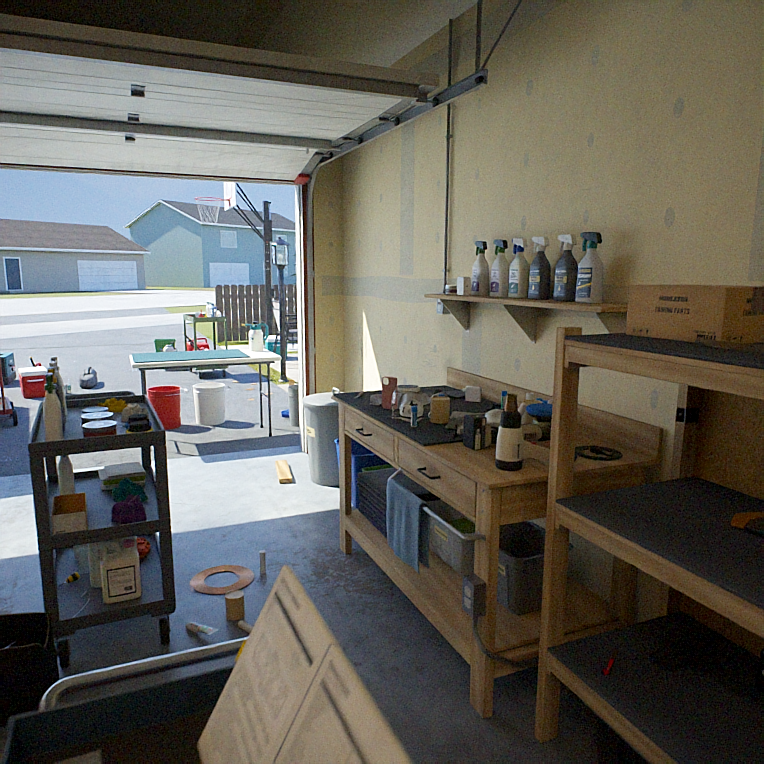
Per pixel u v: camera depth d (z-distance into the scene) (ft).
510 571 7.591
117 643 8.308
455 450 7.478
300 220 15.970
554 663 6.273
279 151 13.563
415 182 12.349
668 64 6.741
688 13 6.474
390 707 7.108
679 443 6.678
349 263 16.013
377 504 10.113
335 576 10.151
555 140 8.487
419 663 7.907
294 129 11.591
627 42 7.235
